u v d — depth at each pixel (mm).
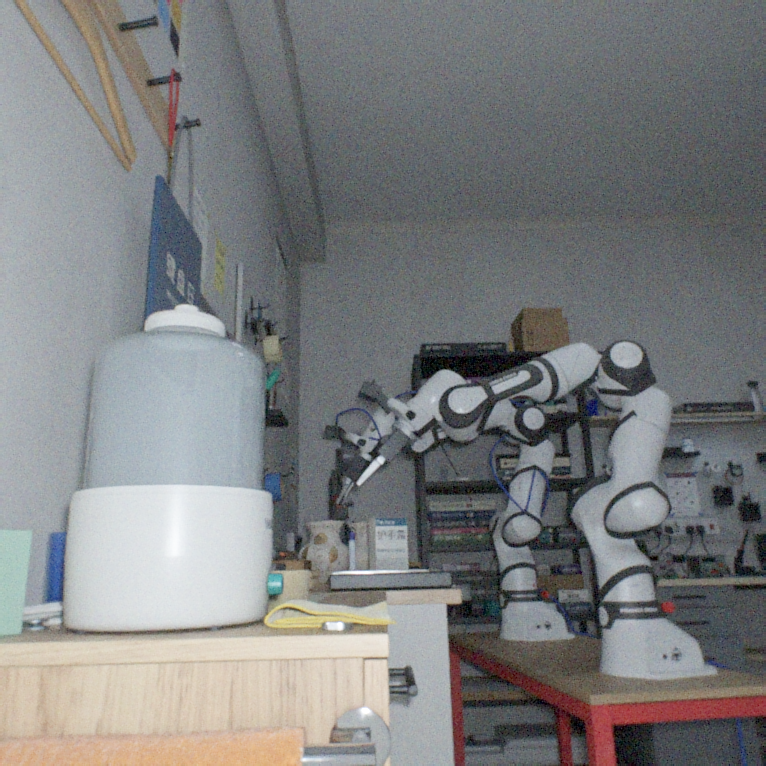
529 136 2989
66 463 895
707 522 3244
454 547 2874
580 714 1172
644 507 1315
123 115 1062
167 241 1172
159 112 1273
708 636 2863
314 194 3122
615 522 1376
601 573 1387
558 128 2939
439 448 3404
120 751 411
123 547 533
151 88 1231
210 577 545
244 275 2021
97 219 1015
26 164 812
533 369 1540
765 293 3621
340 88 2657
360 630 512
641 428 1457
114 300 1073
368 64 2534
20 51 805
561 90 2701
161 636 505
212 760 406
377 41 2423
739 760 2490
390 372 3514
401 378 3505
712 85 2695
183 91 1494
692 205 3614
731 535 3259
